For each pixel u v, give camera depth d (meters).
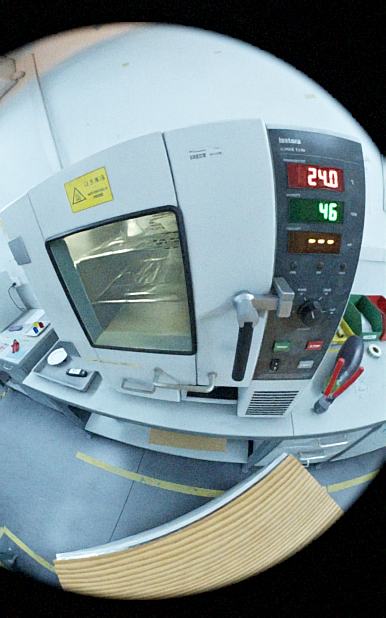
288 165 0.143
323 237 0.170
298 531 0.146
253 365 0.312
